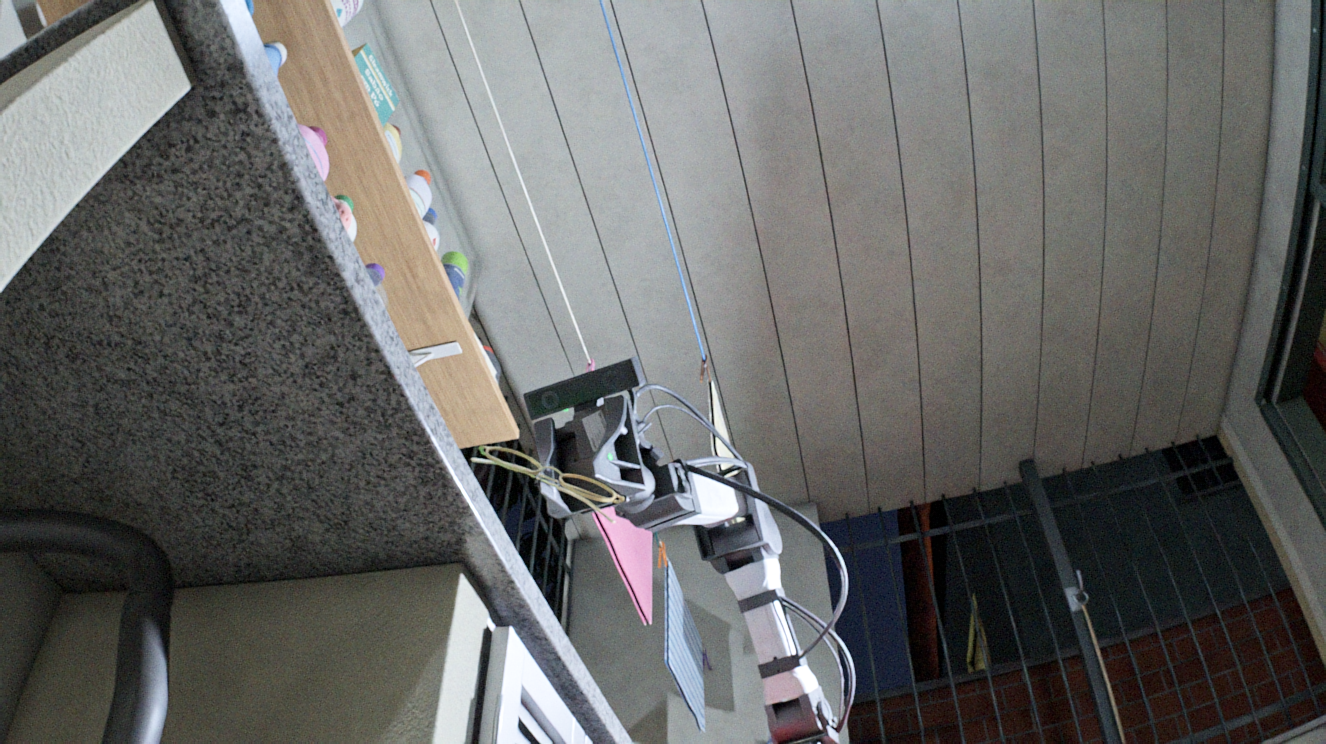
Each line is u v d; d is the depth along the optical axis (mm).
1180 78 1924
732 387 2636
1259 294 2274
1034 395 2643
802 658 1123
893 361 2563
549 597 5060
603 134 2124
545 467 796
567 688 799
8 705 632
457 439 1642
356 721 573
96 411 583
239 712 598
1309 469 2045
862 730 3883
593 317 2480
